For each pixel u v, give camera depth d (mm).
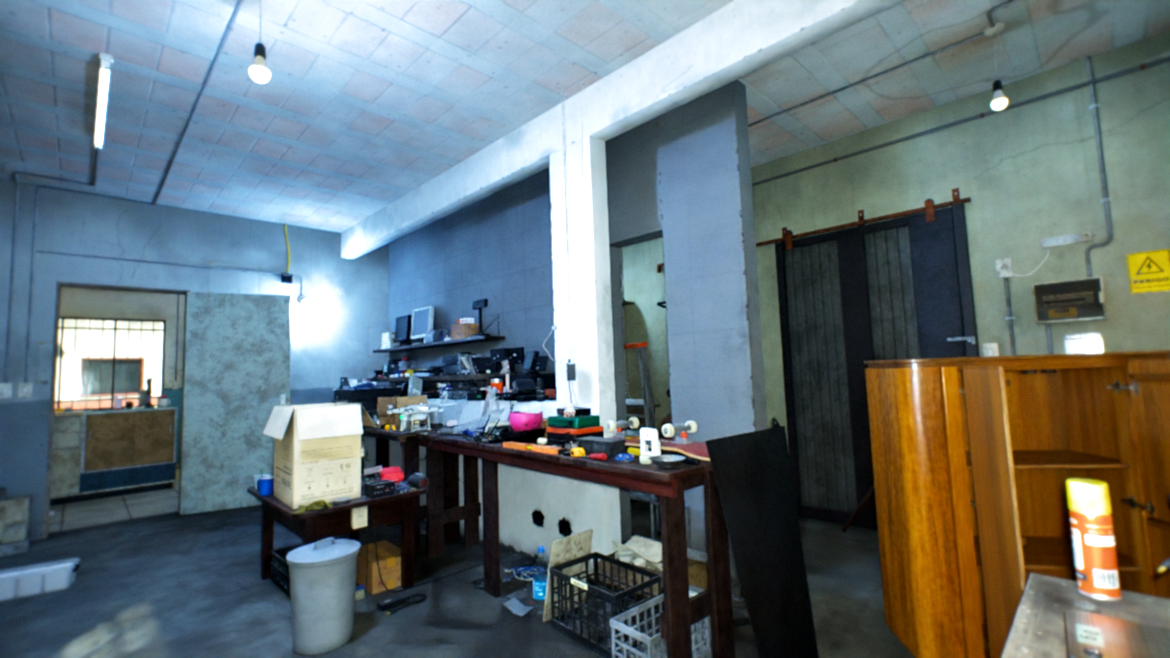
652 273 5181
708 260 3109
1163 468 1629
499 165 3734
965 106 3376
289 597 2850
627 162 3603
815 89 3216
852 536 3524
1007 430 1528
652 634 2210
